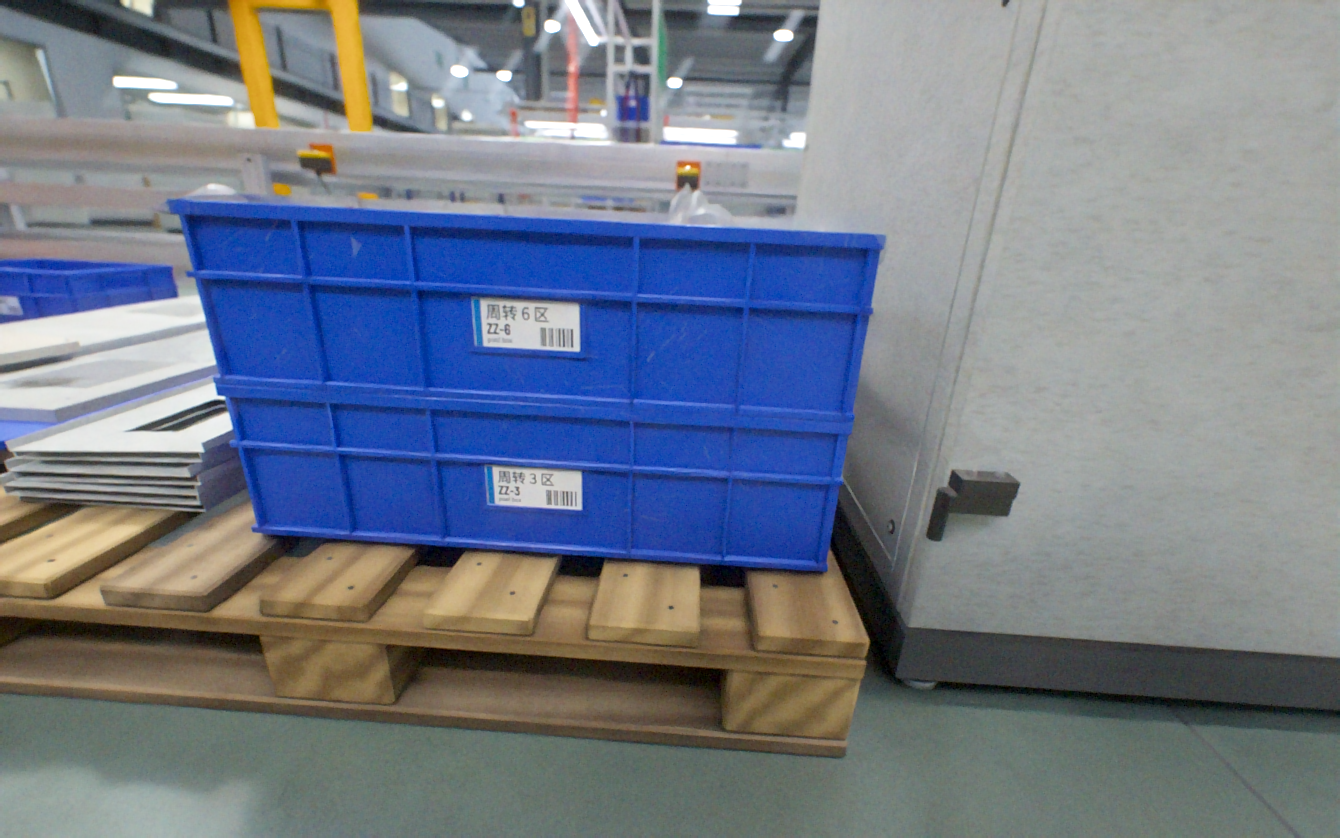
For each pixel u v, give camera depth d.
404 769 0.497
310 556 0.558
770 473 0.529
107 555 0.557
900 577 0.573
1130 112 0.389
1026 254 0.425
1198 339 0.442
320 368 0.508
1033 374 0.458
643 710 0.546
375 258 0.478
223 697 0.540
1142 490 0.489
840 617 0.507
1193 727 0.583
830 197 0.985
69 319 1.294
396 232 0.470
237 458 0.661
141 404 0.759
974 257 0.461
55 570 0.518
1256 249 0.416
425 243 0.472
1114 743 0.559
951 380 0.489
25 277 1.348
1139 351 0.447
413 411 0.527
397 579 0.550
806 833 0.461
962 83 0.502
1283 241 0.413
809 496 0.538
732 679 0.502
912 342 0.579
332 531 0.572
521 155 1.926
